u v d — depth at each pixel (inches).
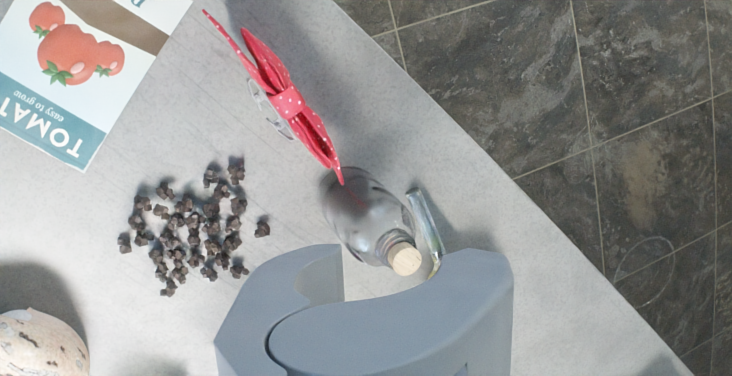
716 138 69.10
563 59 59.58
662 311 75.20
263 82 13.79
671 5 61.50
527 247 19.49
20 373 13.47
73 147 14.46
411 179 17.54
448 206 18.17
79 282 15.63
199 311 16.89
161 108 14.94
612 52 61.03
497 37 56.81
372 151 16.93
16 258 14.93
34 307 15.45
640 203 68.26
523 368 21.11
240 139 15.77
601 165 64.91
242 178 15.77
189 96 15.06
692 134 67.68
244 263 16.85
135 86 14.48
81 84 14.07
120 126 14.77
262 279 8.89
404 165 17.34
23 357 13.44
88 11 13.61
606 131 63.76
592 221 66.89
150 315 16.50
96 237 15.42
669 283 73.98
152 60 14.41
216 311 17.04
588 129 62.98
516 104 59.56
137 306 16.31
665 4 61.24
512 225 19.05
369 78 16.27
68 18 13.52
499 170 18.30
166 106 14.96
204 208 15.77
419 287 8.44
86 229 15.27
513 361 20.86
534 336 20.78
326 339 7.28
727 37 65.15
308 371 6.67
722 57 65.76
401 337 7.25
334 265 10.23
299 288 9.12
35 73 13.66
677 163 68.26
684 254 73.24
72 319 15.87
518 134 60.66
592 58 60.53
